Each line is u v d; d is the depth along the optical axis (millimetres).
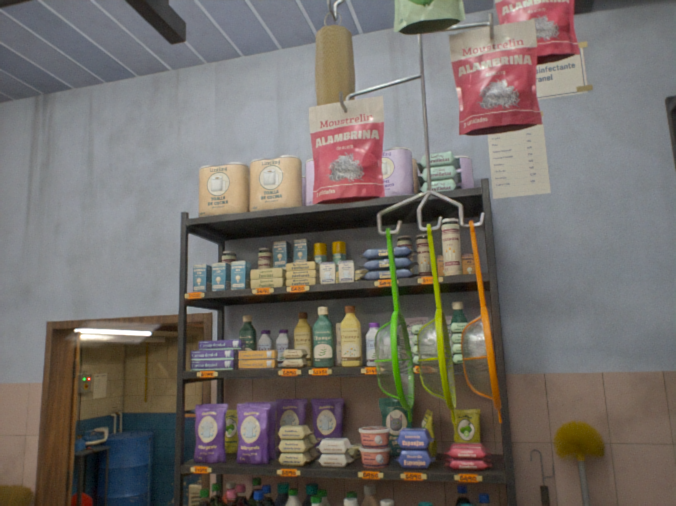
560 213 2102
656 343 1937
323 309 1956
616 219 2043
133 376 6621
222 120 2599
